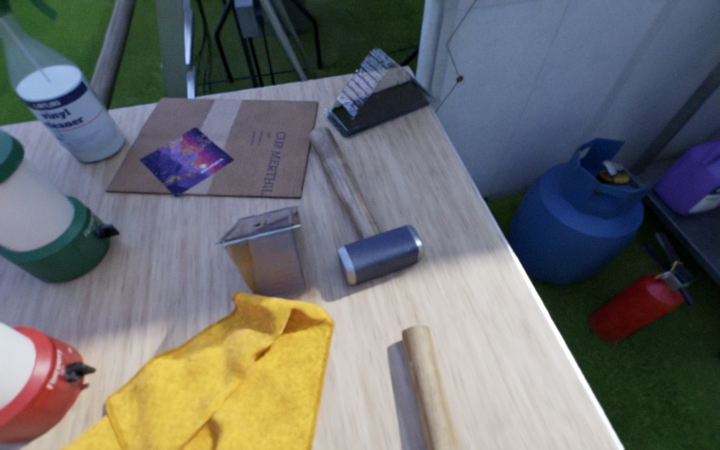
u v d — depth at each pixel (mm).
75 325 411
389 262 415
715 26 997
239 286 436
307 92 653
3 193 343
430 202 504
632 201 928
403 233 428
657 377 1079
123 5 1760
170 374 366
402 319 409
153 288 436
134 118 619
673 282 897
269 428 346
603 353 1124
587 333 1161
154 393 351
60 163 560
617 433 986
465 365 380
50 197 386
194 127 591
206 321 411
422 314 412
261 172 536
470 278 437
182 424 337
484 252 457
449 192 514
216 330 401
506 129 1135
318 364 380
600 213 962
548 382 369
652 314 956
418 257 431
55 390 336
